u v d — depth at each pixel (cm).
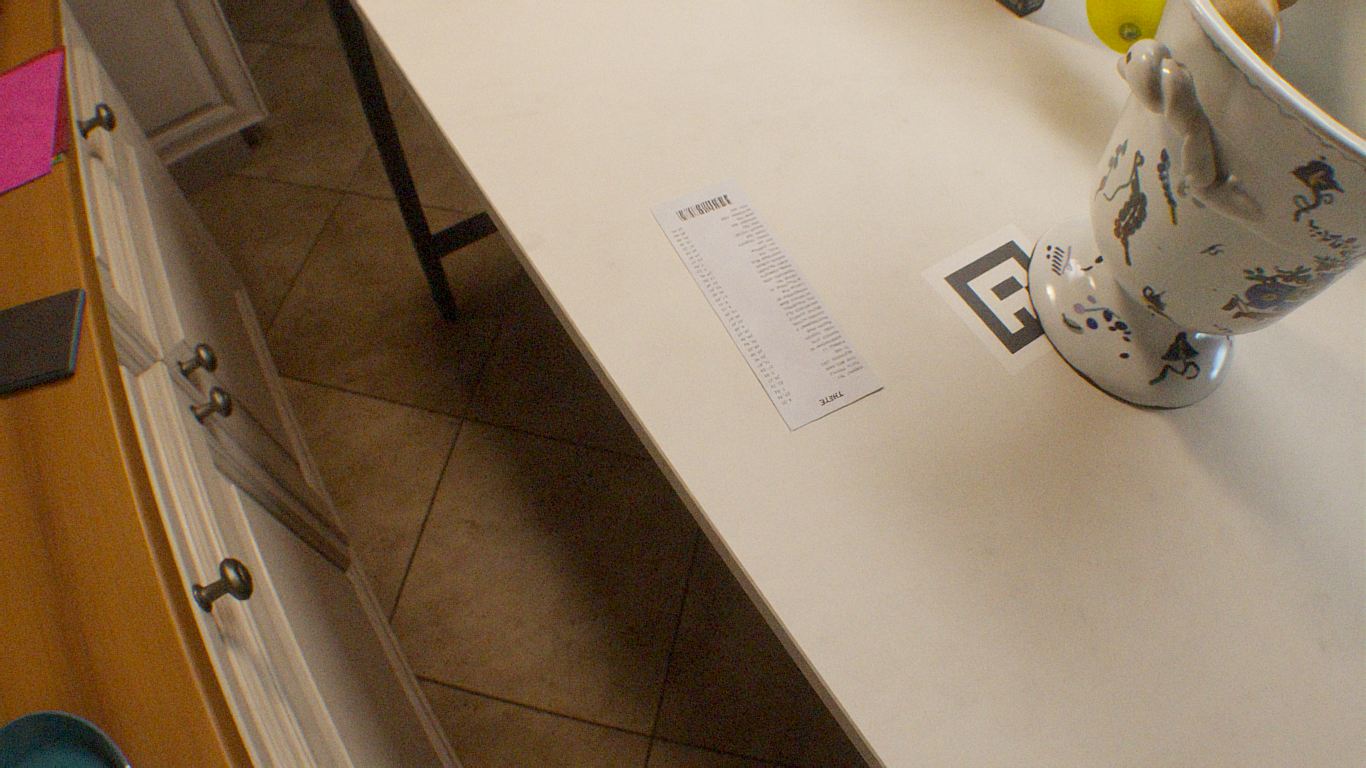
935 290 50.8
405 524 131.3
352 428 138.5
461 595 126.6
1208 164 32.3
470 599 126.4
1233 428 47.8
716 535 42.8
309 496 109.0
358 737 69.2
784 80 59.1
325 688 68.1
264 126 171.6
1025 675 39.8
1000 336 49.5
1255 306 37.9
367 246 157.0
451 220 161.3
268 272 152.7
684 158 54.5
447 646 122.6
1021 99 60.5
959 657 40.1
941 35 63.5
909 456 45.2
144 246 79.8
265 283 151.4
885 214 53.5
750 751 118.7
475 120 55.1
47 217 52.3
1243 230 34.0
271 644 61.2
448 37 59.3
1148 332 47.1
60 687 37.4
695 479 43.7
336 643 80.6
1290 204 31.1
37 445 43.9
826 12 63.7
